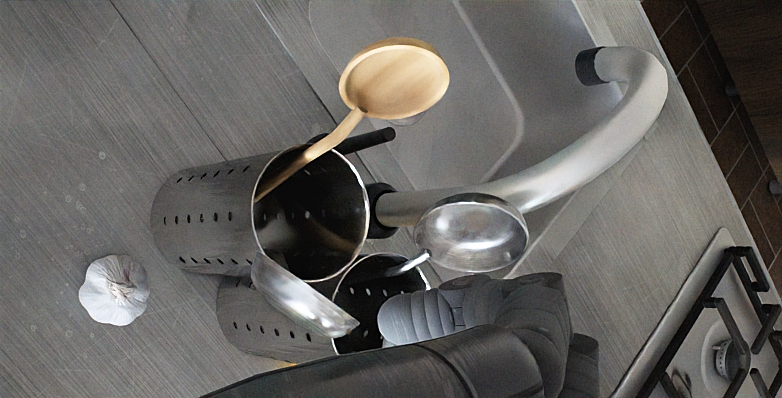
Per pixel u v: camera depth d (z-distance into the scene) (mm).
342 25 953
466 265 576
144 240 652
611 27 998
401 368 132
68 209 618
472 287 192
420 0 1022
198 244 591
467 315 190
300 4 741
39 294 602
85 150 627
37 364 599
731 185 2778
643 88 569
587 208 955
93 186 629
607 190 977
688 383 1054
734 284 1124
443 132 1036
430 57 454
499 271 891
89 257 626
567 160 546
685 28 2659
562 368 146
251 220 517
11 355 588
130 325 642
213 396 125
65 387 610
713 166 1115
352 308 674
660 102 570
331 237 593
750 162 2857
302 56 741
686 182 1076
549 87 1060
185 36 678
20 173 598
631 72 605
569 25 980
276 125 725
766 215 2907
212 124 690
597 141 546
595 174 550
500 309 172
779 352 1165
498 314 168
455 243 578
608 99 1015
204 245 584
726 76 2789
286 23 732
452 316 195
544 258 911
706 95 2712
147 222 654
